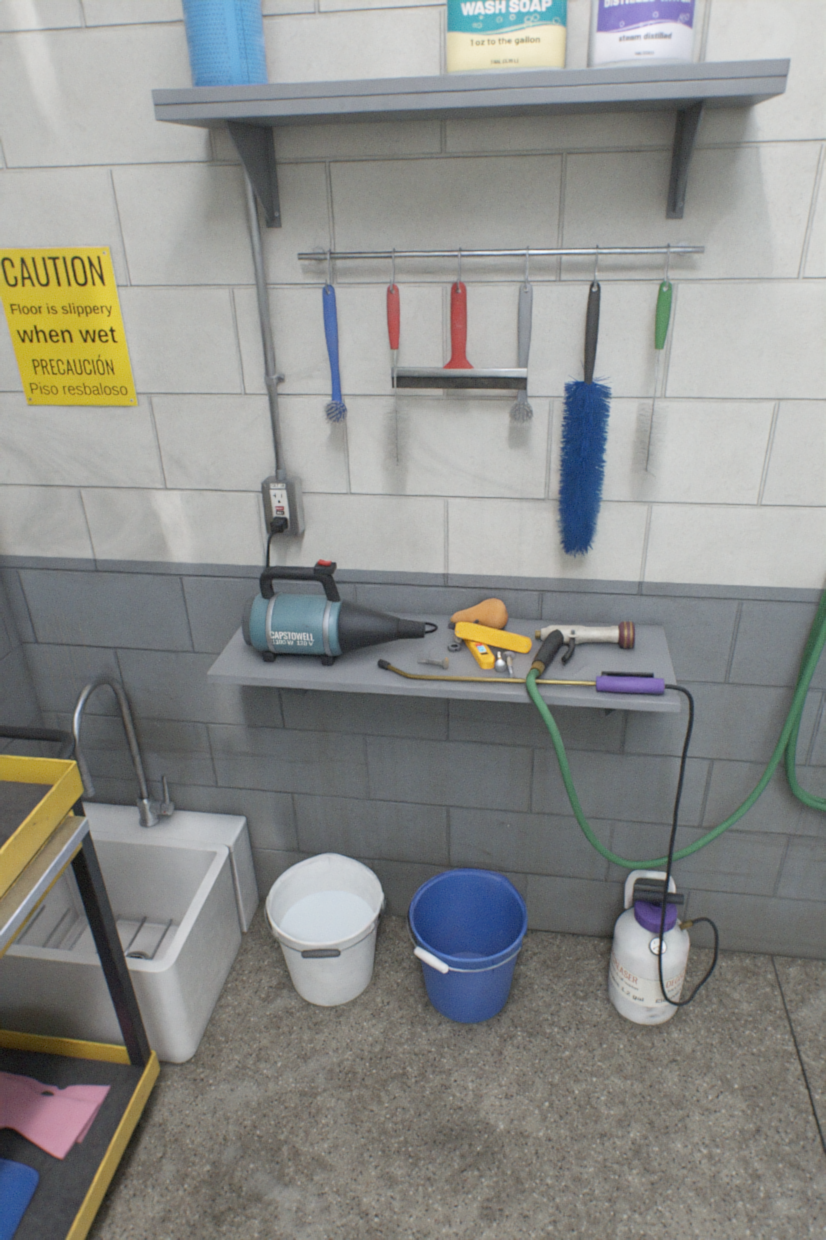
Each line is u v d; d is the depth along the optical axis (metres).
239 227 1.487
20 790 1.375
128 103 1.420
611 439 1.562
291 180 1.437
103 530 1.829
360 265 1.486
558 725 1.884
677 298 1.430
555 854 2.067
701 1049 1.890
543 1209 1.603
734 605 1.680
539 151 1.359
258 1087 1.836
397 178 1.410
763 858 1.971
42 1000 1.850
